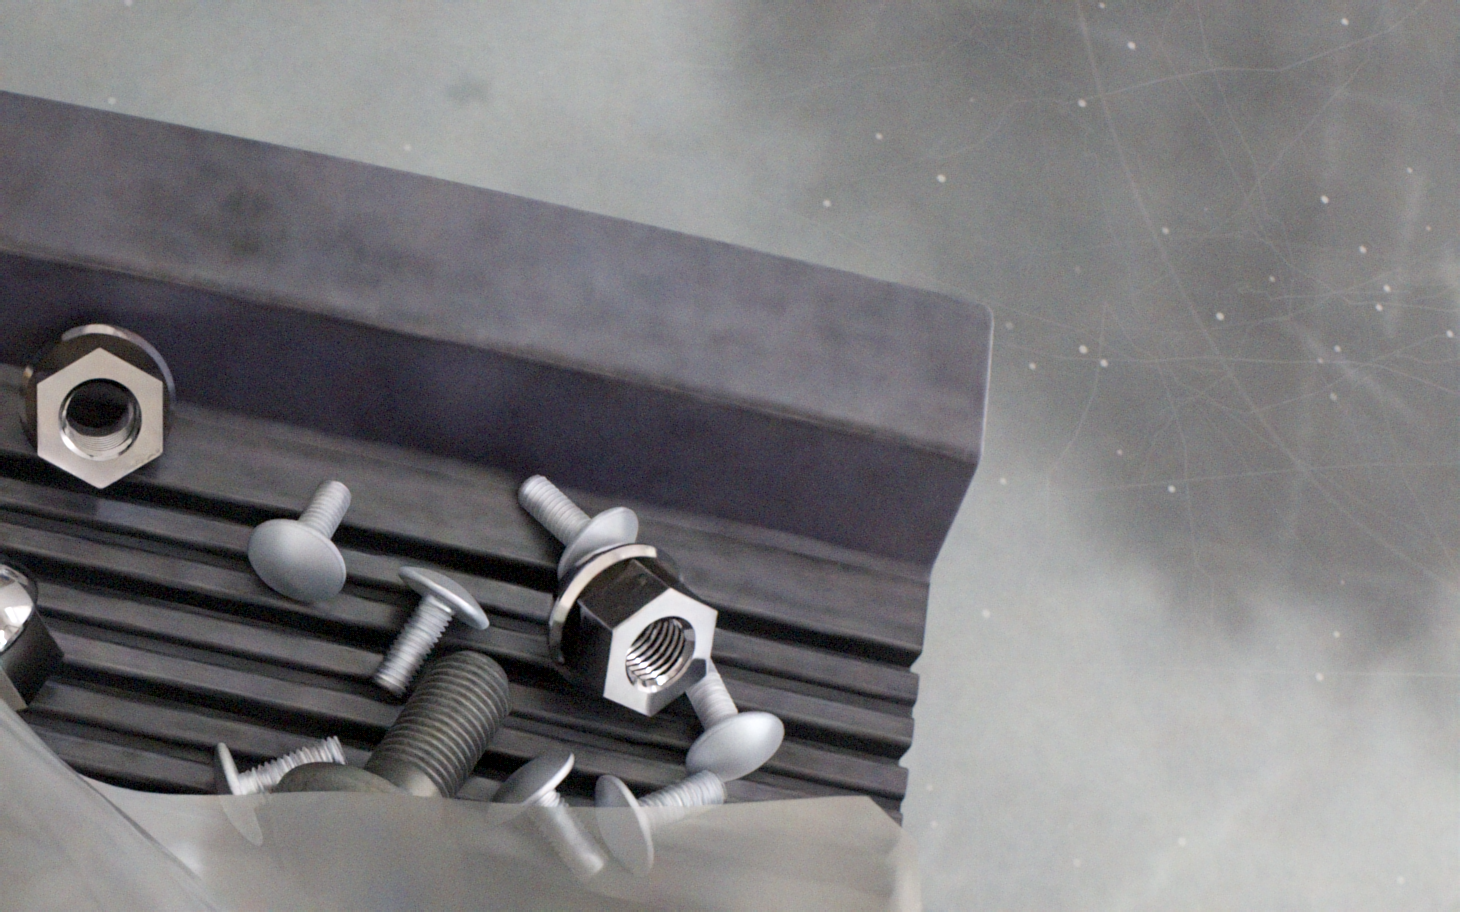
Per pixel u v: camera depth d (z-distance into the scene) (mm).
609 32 474
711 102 469
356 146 465
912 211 462
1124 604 437
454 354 401
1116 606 437
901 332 400
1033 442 447
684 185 463
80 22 474
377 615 409
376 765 383
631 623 383
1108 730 430
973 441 394
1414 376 453
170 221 405
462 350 400
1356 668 433
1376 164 468
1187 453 447
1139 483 445
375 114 467
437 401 409
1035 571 439
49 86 469
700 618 388
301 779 376
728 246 404
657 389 397
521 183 463
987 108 470
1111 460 446
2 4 475
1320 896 420
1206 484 445
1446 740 429
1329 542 441
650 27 474
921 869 422
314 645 407
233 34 473
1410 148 469
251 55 471
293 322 403
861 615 410
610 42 473
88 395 421
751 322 400
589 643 389
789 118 468
